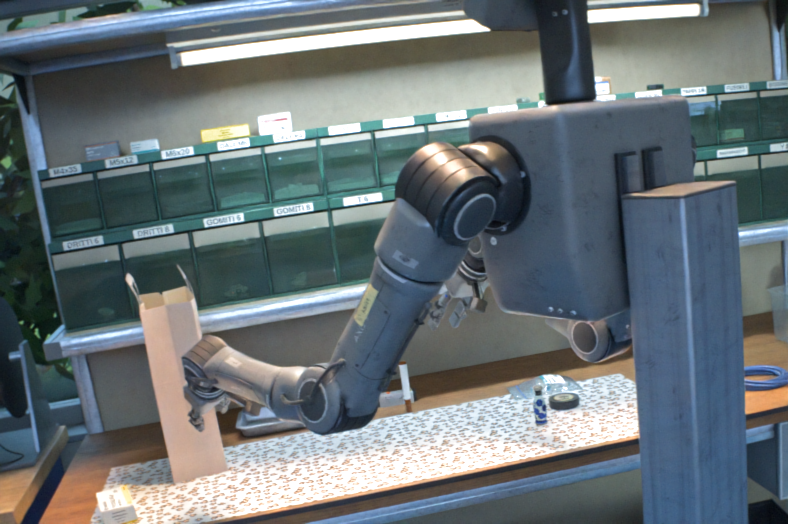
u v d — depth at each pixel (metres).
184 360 1.366
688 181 1.204
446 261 1.060
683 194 1.011
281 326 2.210
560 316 1.127
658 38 2.278
